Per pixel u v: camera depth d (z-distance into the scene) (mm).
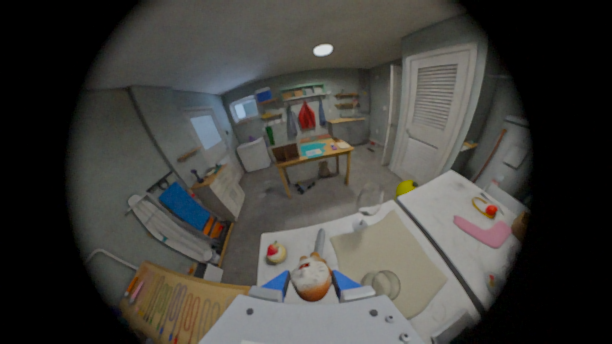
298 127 3131
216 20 343
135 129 499
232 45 722
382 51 1139
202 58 701
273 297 64
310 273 97
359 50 1228
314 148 1710
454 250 153
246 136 3070
